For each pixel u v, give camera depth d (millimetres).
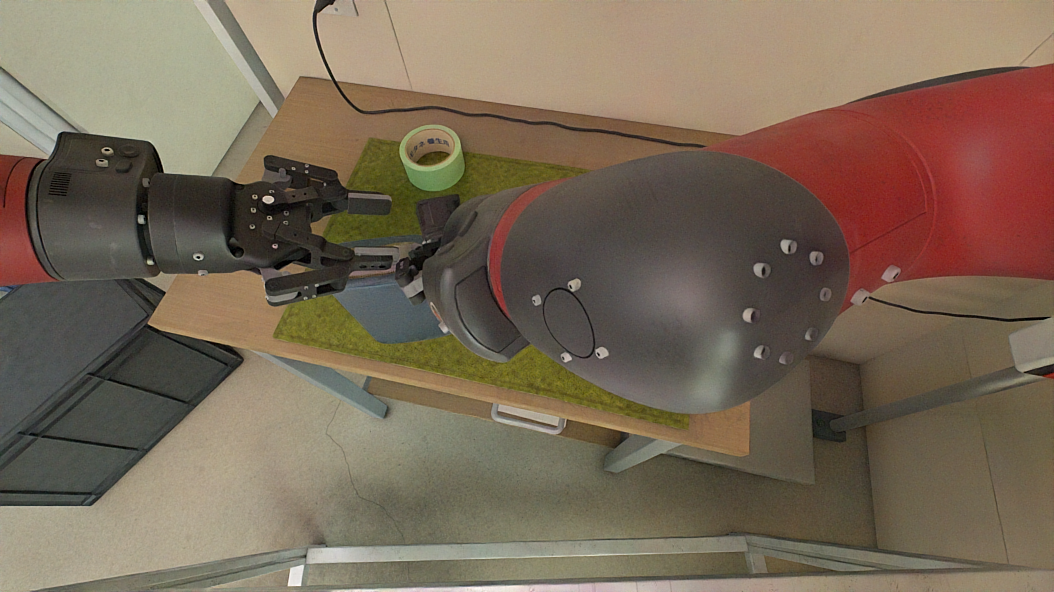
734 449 573
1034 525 896
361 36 789
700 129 808
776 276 123
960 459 1083
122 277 321
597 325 142
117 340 1178
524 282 174
